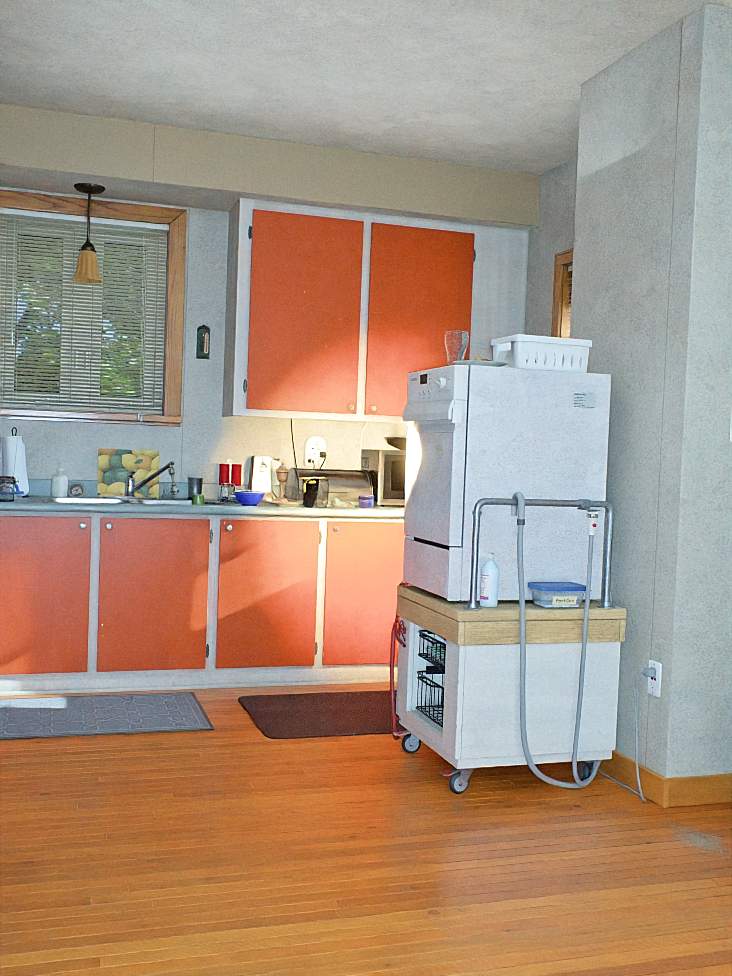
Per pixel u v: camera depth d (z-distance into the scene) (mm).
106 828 2940
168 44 3707
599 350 3763
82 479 5011
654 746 3369
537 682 3358
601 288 3760
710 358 3274
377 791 3350
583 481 3505
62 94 4286
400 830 3011
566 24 3409
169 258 5067
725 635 3345
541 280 5190
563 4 3260
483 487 3391
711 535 3309
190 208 5105
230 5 3360
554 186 5081
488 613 3277
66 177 4617
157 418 5071
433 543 3601
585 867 2790
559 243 5017
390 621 4947
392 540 4929
